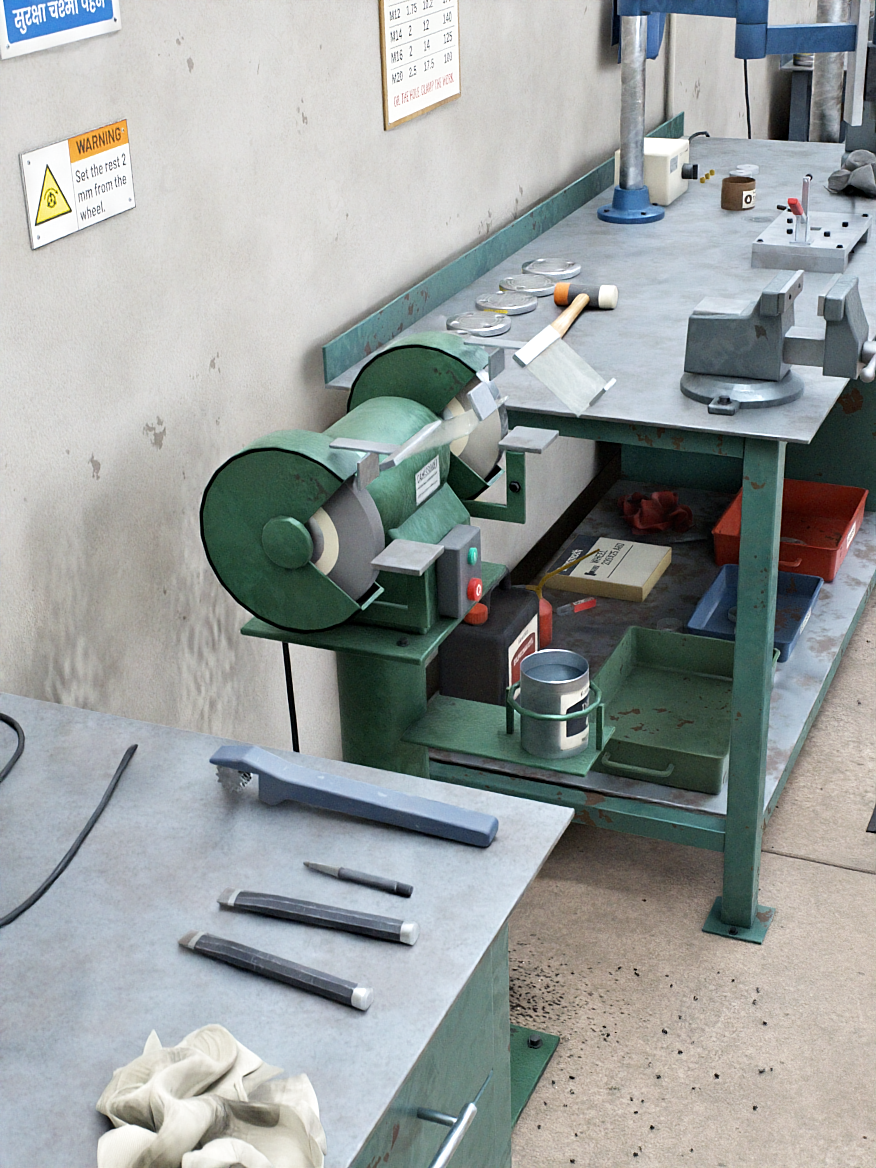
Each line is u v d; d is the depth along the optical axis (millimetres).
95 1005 1328
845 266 3126
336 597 1908
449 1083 1486
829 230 3223
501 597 3015
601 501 3975
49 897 1458
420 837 1523
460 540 2058
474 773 2933
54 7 1958
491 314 2908
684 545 3739
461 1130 1399
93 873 1488
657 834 2803
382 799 1532
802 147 4126
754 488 2480
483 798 1577
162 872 1486
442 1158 1369
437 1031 1298
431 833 1518
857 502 3807
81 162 2048
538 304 3003
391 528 2008
